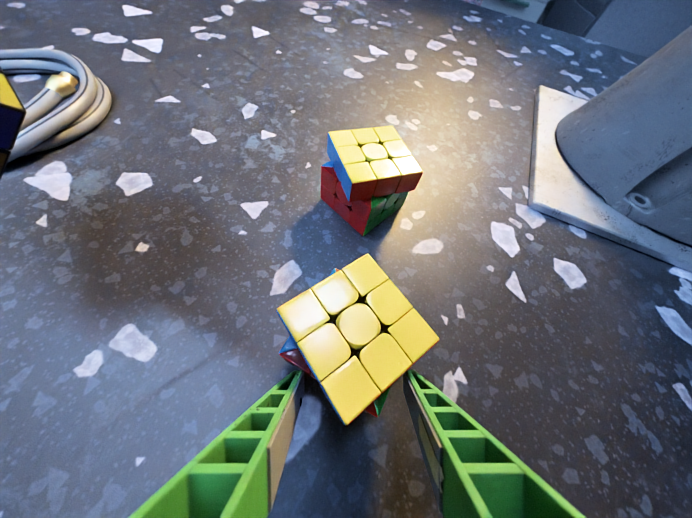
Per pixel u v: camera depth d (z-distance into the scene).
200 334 0.151
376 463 0.130
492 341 0.172
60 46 0.290
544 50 0.493
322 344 0.104
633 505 0.135
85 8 0.344
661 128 0.216
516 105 0.358
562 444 0.145
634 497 0.137
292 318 0.108
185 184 0.209
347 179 0.162
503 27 0.536
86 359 0.138
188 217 0.193
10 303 0.147
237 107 0.273
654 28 2.122
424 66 0.387
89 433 0.122
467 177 0.260
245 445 0.075
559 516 0.053
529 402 0.155
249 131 0.255
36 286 0.154
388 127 0.192
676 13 2.035
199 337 0.150
